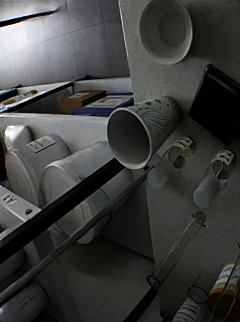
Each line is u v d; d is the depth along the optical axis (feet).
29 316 1.534
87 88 5.440
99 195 2.270
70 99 4.993
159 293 2.105
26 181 2.866
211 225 1.501
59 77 6.718
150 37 1.279
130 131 1.376
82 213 2.267
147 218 2.719
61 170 2.247
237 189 1.304
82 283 2.865
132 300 2.544
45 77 7.132
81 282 2.880
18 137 3.620
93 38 5.479
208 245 1.568
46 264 1.062
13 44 7.704
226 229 1.435
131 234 3.000
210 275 1.540
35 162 2.859
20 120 3.832
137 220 2.837
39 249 1.442
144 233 2.839
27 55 7.369
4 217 1.643
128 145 1.348
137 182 1.502
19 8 6.853
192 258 1.701
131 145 1.356
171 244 1.790
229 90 1.059
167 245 1.821
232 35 1.041
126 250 3.229
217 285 1.353
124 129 1.349
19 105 4.764
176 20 1.181
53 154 3.038
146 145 1.376
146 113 1.163
